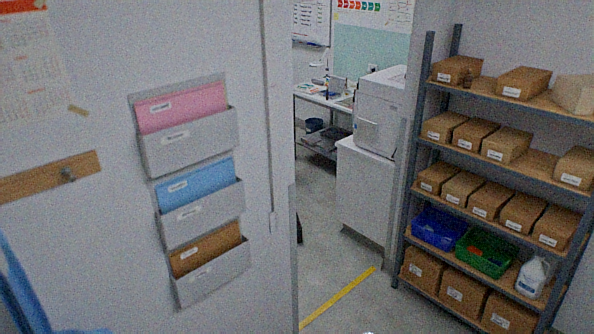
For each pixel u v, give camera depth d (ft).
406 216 8.676
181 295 5.039
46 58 3.296
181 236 4.706
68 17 3.303
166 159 4.205
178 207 4.689
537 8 6.453
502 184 7.922
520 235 6.883
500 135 6.953
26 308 3.698
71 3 3.283
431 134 7.526
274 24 4.761
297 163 15.398
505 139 6.810
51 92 3.407
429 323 8.828
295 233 6.515
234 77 4.637
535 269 7.004
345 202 10.971
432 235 8.419
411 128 8.165
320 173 14.694
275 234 6.181
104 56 3.597
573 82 5.691
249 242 5.832
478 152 7.072
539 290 7.090
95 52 3.535
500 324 7.876
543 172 6.439
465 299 8.322
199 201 4.706
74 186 3.822
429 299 8.976
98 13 3.443
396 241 9.616
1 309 3.760
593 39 6.049
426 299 9.422
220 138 4.592
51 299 4.063
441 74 6.992
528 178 6.395
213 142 4.544
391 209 9.374
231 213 5.133
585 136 6.567
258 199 5.641
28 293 3.726
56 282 4.036
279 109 5.306
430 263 8.722
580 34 6.148
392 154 9.307
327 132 15.791
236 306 6.148
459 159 8.444
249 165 5.291
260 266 6.206
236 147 5.029
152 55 3.892
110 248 4.317
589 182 5.868
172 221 4.541
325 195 13.401
